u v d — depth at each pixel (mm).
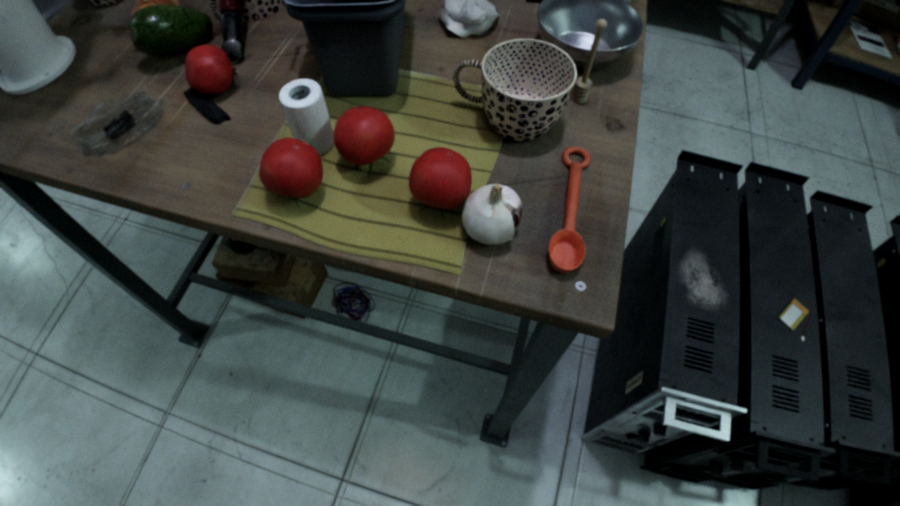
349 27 487
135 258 1443
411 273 459
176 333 1314
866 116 1732
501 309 458
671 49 1922
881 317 794
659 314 841
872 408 710
